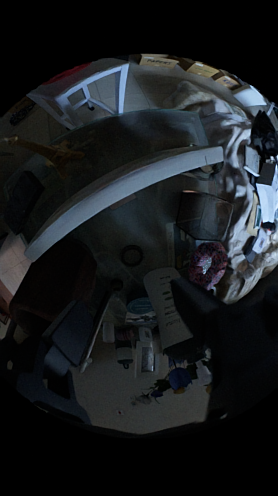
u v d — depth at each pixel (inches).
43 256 5.10
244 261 33.86
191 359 4.31
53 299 3.69
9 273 36.05
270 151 11.06
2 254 30.44
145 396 9.02
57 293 4.07
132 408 13.61
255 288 41.77
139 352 18.99
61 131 18.70
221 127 12.91
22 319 3.13
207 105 10.23
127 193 2.75
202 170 6.28
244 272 32.10
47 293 3.66
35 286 3.50
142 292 11.71
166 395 19.13
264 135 8.20
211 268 8.52
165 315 7.14
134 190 2.75
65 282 4.87
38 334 3.72
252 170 15.32
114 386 25.09
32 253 2.78
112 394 20.72
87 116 18.34
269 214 21.77
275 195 16.05
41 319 4.69
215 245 8.54
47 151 3.17
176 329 5.93
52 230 2.65
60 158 4.53
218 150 2.36
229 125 11.31
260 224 27.76
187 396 16.25
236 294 33.15
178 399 15.92
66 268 5.43
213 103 8.63
